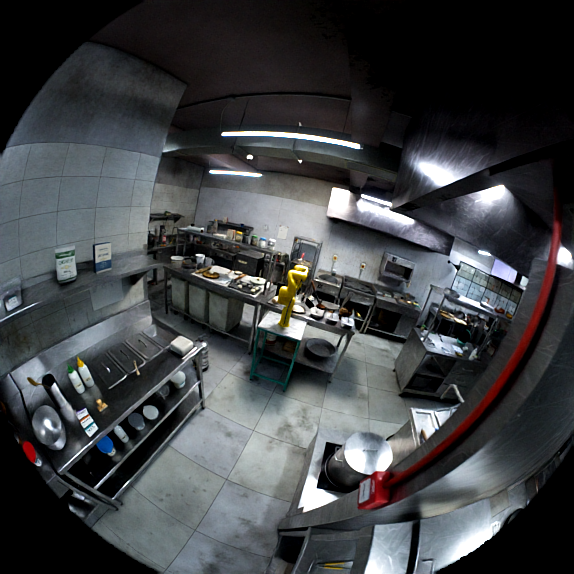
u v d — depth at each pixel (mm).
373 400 2219
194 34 330
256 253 4619
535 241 625
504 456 107
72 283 595
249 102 1272
